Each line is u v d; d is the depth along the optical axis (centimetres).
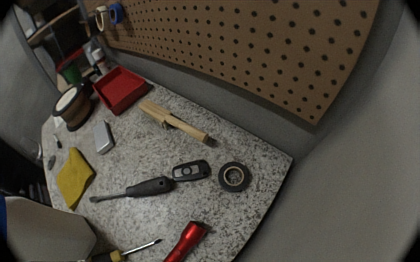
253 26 14.9
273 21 12.8
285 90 18.9
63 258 10.2
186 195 27.6
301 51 13.4
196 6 16.8
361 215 5.2
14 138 50.5
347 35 8.1
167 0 18.1
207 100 37.7
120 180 29.4
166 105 42.3
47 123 43.9
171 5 18.6
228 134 35.5
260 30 14.8
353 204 6.7
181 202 26.8
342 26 7.9
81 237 16.1
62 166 30.9
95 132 35.3
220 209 25.7
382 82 7.3
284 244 13.0
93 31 36.9
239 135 35.2
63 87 58.2
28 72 50.3
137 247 20.8
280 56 15.7
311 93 16.2
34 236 5.9
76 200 24.5
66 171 28.7
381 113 7.0
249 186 28.0
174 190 28.3
